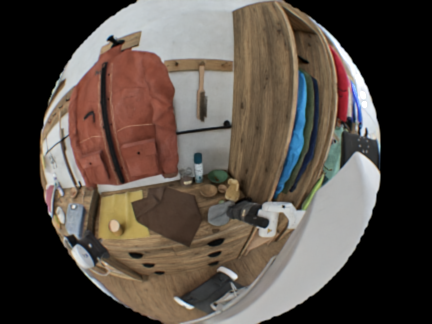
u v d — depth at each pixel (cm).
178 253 64.8
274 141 55.8
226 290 70.0
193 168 96.6
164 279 86.6
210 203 79.0
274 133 54.9
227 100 81.1
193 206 76.3
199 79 65.4
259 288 5.6
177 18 42.8
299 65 62.9
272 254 111.4
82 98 34.9
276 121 52.2
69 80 27.5
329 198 6.8
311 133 51.7
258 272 94.7
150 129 58.1
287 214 38.5
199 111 75.4
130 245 50.1
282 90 44.3
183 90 69.9
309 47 44.1
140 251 54.3
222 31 56.0
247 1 36.0
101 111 43.3
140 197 79.1
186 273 97.4
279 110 49.0
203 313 48.1
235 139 88.2
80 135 43.0
